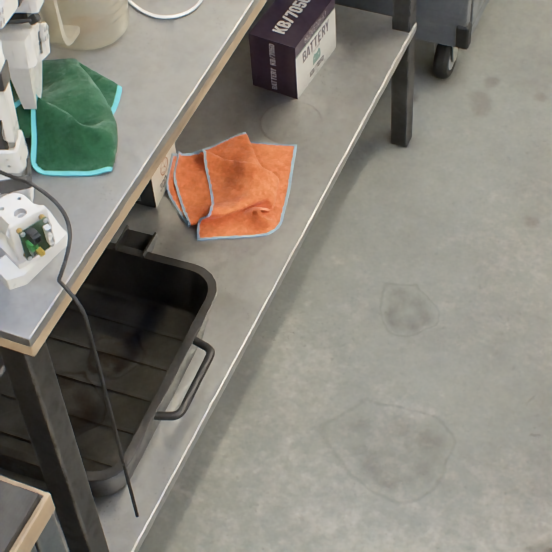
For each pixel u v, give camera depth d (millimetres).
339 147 2319
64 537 1856
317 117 2370
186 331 2071
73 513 1624
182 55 1583
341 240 2580
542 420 2290
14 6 1316
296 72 2355
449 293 2481
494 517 2175
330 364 2391
